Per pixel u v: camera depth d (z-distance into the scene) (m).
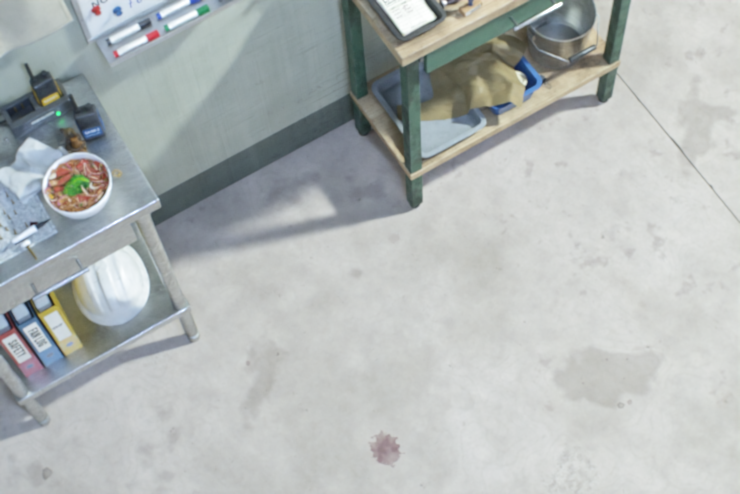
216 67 3.805
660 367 4.035
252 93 4.011
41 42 3.309
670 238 4.225
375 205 4.313
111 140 3.379
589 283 4.166
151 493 3.917
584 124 4.420
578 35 4.284
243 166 4.317
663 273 4.172
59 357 3.834
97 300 3.809
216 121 4.024
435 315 4.137
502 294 4.160
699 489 3.864
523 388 4.022
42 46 3.323
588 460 3.916
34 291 3.312
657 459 3.909
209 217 4.315
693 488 3.866
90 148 3.370
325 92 4.232
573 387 4.017
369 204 4.316
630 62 4.522
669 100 4.450
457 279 4.188
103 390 4.065
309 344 4.109
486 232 4.257
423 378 4.047
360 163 4.384
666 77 4.491
